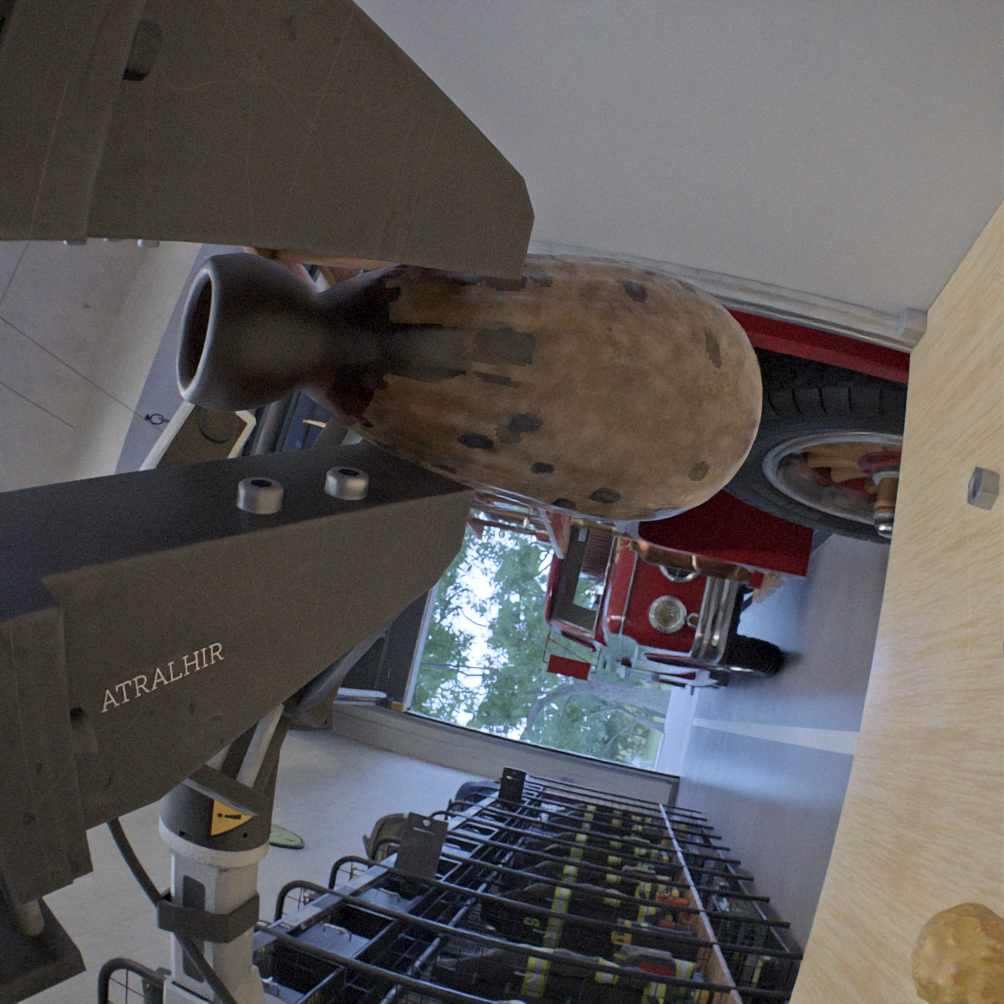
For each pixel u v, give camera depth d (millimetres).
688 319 137
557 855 4845
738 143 670
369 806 6965
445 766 11624
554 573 6812
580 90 642
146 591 75
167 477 95
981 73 488
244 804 189
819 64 541
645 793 11630
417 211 91
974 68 486
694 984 2430
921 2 441
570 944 3595
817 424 1547
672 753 14428
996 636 528
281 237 75
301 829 5308
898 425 1448
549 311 122
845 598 4218
